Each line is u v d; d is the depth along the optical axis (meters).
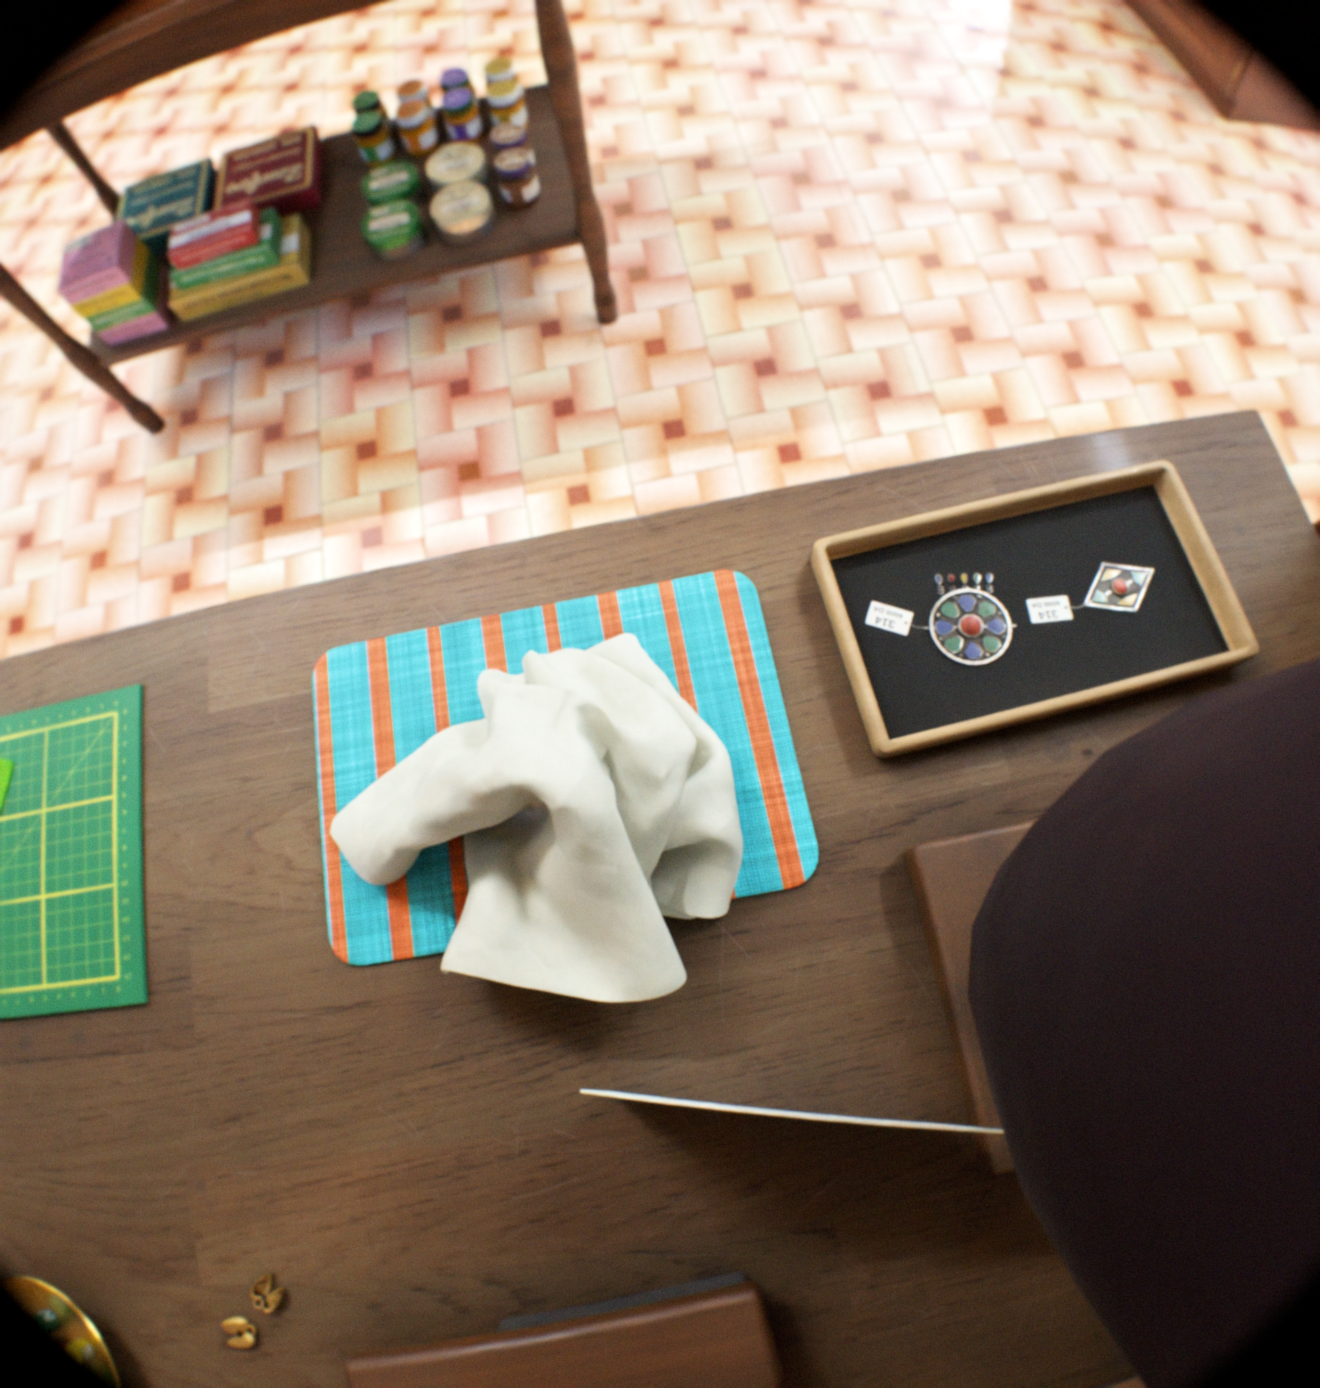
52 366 1.636
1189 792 0.122
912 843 0.373
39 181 1.872
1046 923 0.148
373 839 0.364
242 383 1.561
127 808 0.405
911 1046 0.347
